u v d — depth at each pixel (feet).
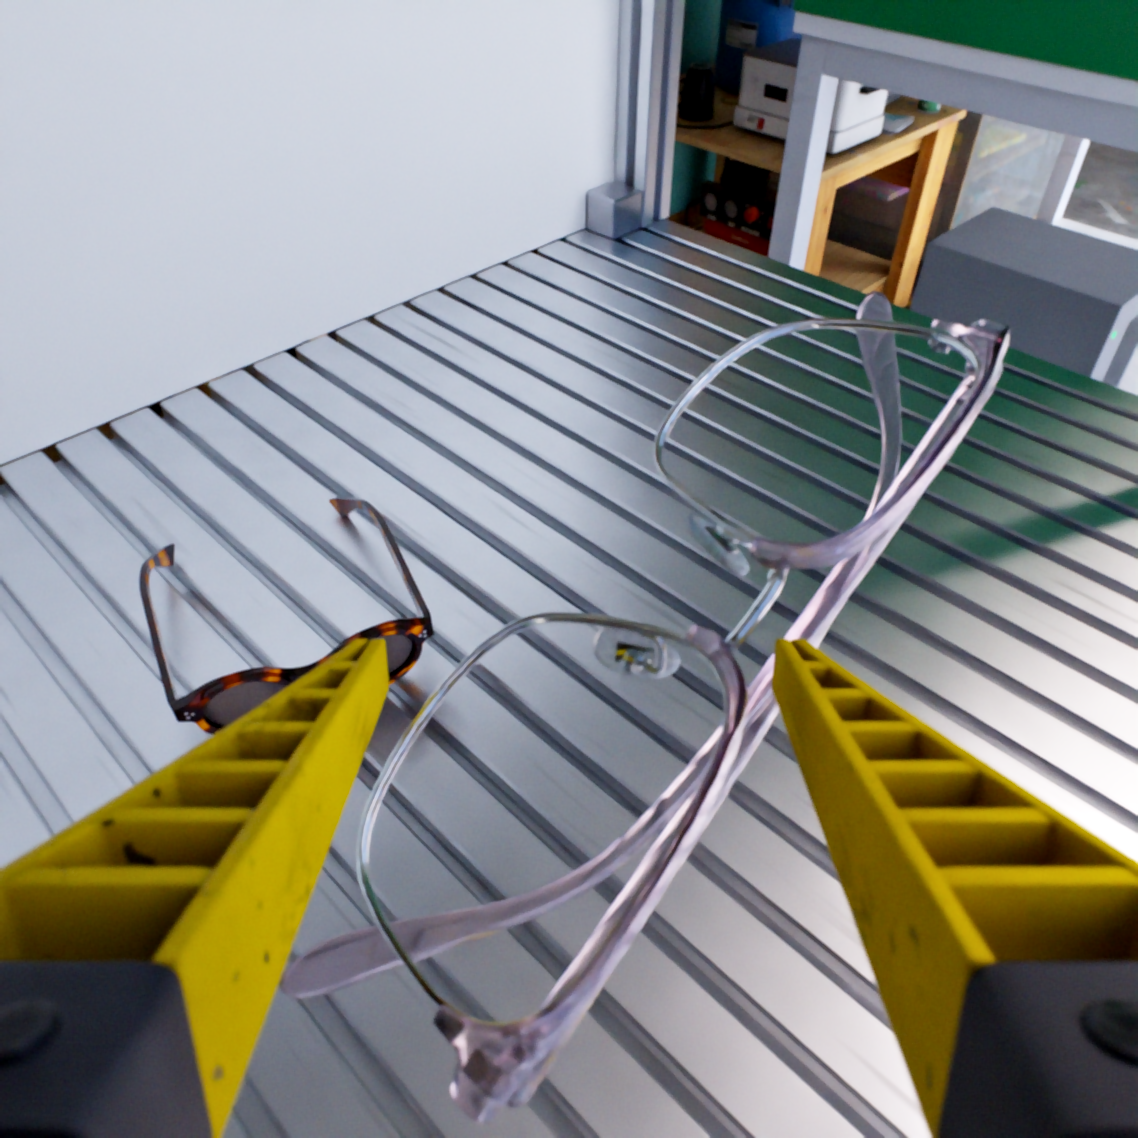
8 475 1.868
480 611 1.593
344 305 2.320
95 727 1.448
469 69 2.249
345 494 1.869
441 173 2.339
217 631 1.556
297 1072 1.042
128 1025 0.181
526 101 2.425
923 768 0.281
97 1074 0.170
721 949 1.153
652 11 2.431
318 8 1.910
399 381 2.154
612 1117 1.012
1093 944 0.230
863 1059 1.059
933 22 3.807
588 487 1.870
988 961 0.195
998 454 1.975
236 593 1.620
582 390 2.133
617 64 2.596
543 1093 1.065
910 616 1.595
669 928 1.177
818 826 1.285
